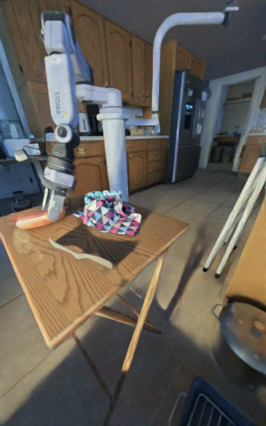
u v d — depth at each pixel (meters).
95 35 1.690
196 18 0.643
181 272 1.081
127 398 0.562
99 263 0.281
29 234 0.377
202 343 0.705
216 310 0.838
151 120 0.809
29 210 0.510
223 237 0.888
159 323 0.787
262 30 2.022
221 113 5.460
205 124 4.177
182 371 0.623
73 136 0.376
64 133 0.367
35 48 1.388
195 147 3.172
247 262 0.679
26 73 1.396
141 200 2.375
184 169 3.131
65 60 0.354
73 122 0.385
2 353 0.693
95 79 1.832
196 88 2.540
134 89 2.254
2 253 1.324
